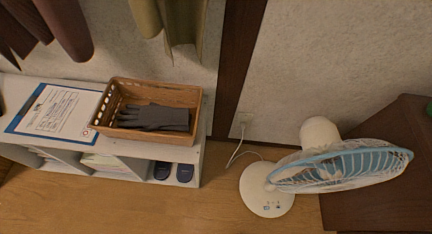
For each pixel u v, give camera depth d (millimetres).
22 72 768
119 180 1009
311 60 592
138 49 616
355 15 461
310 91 716
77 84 758
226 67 645
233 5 465
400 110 629
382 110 699
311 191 563
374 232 693
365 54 554
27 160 926
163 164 1042
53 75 768
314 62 597
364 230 716
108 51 634
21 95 714
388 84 647
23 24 407
